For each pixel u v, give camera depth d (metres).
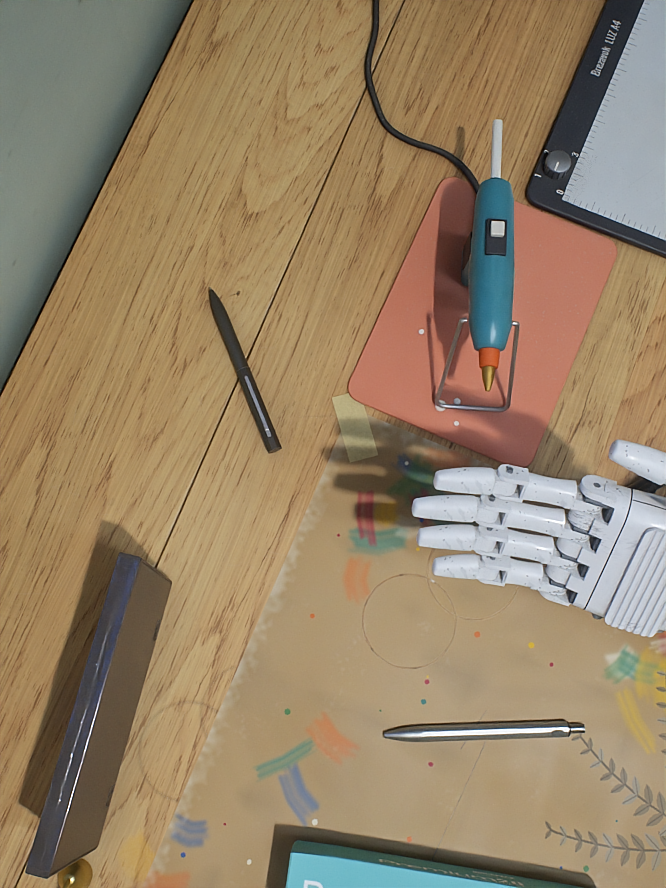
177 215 0.867
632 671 0.785
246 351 0.841
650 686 0.783
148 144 0.881
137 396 0.833
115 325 0.846
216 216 0.867
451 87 0.892
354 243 0.861
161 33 0.915
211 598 0.798
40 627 0.793
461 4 0.910
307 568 0.802
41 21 0.711
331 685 0.783
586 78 0.884
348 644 0.790
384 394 0.830
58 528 0.810
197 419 0.829
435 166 0.876
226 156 0.878
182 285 0.853
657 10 0.898
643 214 0.857
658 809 0.764
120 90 0.877
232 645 0.790
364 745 0.774
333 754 0.772
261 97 0.890
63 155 0.820
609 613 0.583
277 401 0.832
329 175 0.875
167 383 0.835
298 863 0.697
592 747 0.773
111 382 0.835
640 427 0.827
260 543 0.807
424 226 0.861
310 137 0.882
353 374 0.833
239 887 0.752
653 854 0.757
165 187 0.872
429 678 0.784
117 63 0.852
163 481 0.818
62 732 0.776
